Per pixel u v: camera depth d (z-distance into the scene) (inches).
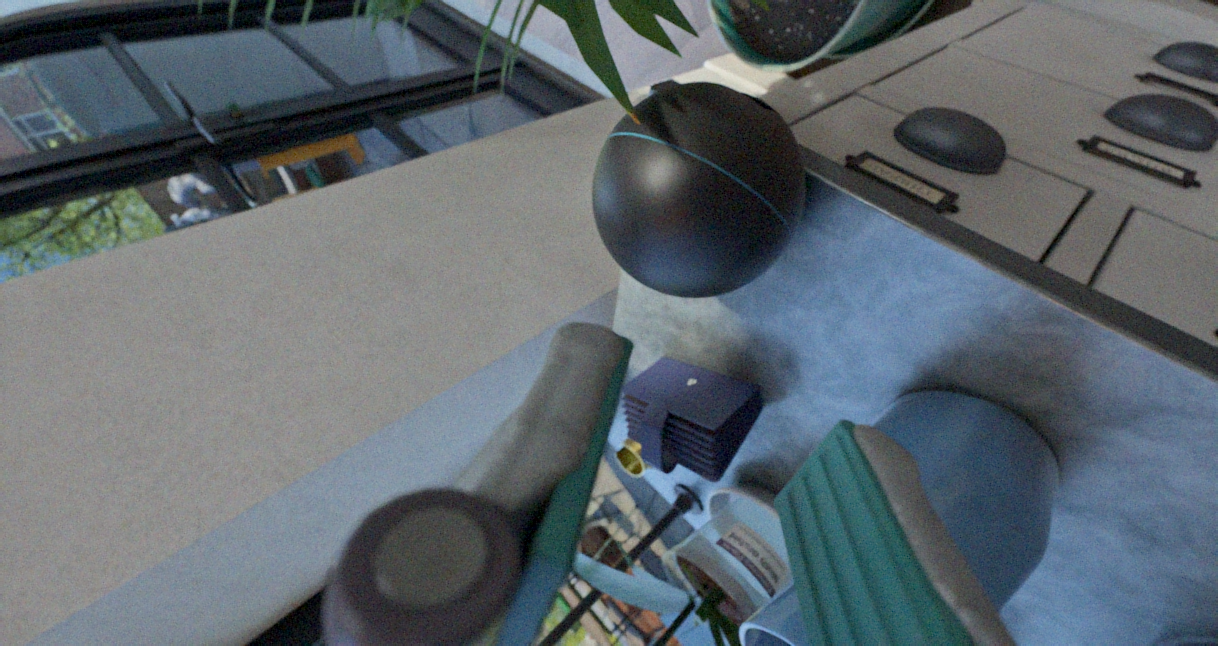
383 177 27.59
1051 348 8.58
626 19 12.91
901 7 32.46
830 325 11.73
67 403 16.99
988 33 22.08
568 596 117.97
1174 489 8.39
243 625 19.26
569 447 2.12
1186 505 8.39
